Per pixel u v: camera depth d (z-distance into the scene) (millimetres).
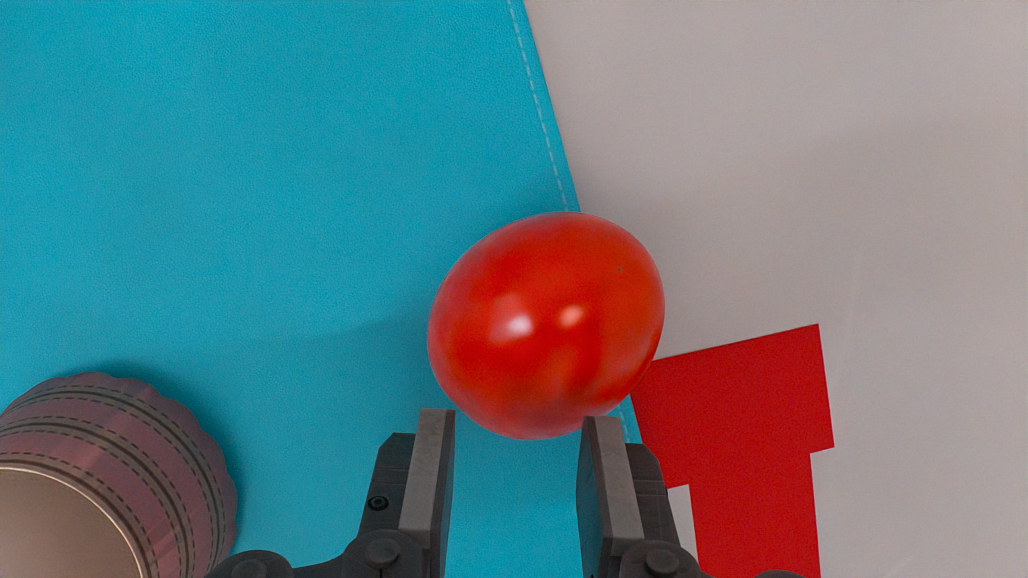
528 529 222
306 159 205
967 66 224
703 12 214
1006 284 233
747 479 230
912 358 232
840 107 221
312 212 206
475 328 162
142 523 166
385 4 203
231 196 204
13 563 158
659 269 221
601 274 151
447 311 171
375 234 209
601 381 158
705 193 220
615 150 216
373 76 204
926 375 233
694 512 229
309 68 203
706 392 225
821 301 227
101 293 203
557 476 221
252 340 208
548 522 222
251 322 208
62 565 159
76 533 158
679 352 224
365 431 214
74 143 198
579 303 150
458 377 171
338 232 208
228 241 205
